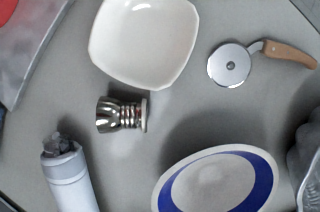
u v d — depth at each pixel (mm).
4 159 260
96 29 219
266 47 236
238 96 260
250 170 228
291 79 261
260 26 252
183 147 265
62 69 249
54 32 244
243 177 238
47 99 252
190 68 254
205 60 254
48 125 256
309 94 265
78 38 246
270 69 258
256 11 250
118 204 273
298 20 253
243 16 250
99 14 216
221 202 241
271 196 205
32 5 221
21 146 258
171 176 199
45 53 246
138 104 226
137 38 241
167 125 261
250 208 216
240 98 261
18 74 230
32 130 256
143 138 261
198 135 264
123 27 239
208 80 257
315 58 260
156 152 264
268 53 237
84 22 244
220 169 259
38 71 248
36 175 264
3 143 257
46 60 247
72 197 198
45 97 252
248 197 226
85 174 226
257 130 267
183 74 255
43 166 192
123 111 216
